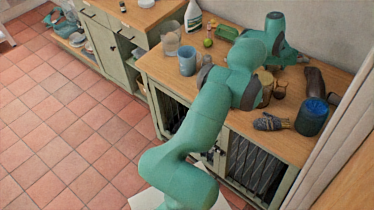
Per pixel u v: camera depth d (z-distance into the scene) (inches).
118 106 92.67
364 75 23.98
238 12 64.81
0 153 84.32
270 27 45.77
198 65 59.41
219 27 62.03
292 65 53.34
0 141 86.79
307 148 46.53
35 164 81.44
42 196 75.62
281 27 46.22
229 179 70.76
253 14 62.42
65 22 110.19
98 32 78.29
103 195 74.88
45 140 86.18
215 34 63.45
